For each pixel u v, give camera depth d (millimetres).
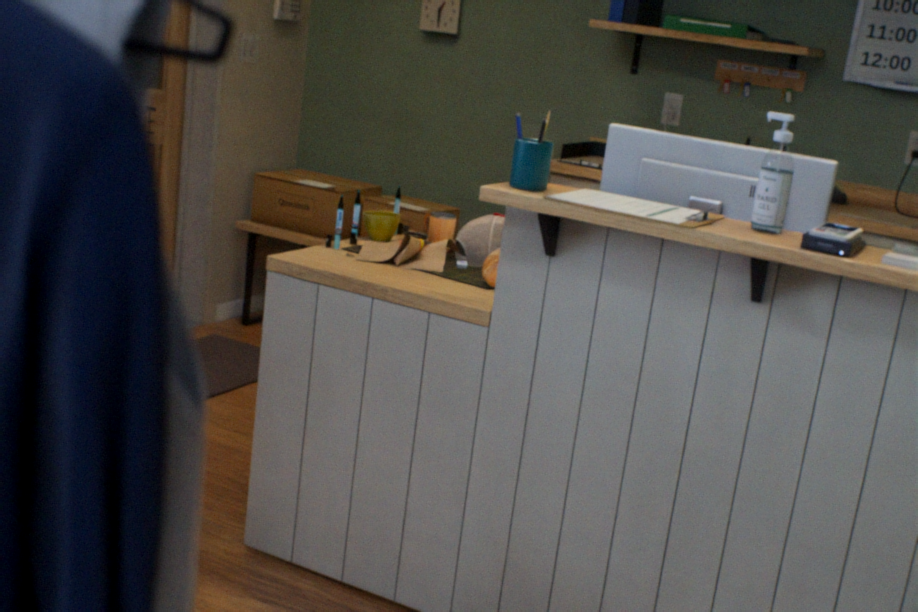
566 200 2372
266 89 4934
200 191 4774
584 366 2511
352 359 2778
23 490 630
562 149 4269
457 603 2758
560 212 2367
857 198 4170
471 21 4746
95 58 560
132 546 610
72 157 562
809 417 2311
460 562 2735
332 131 5129
